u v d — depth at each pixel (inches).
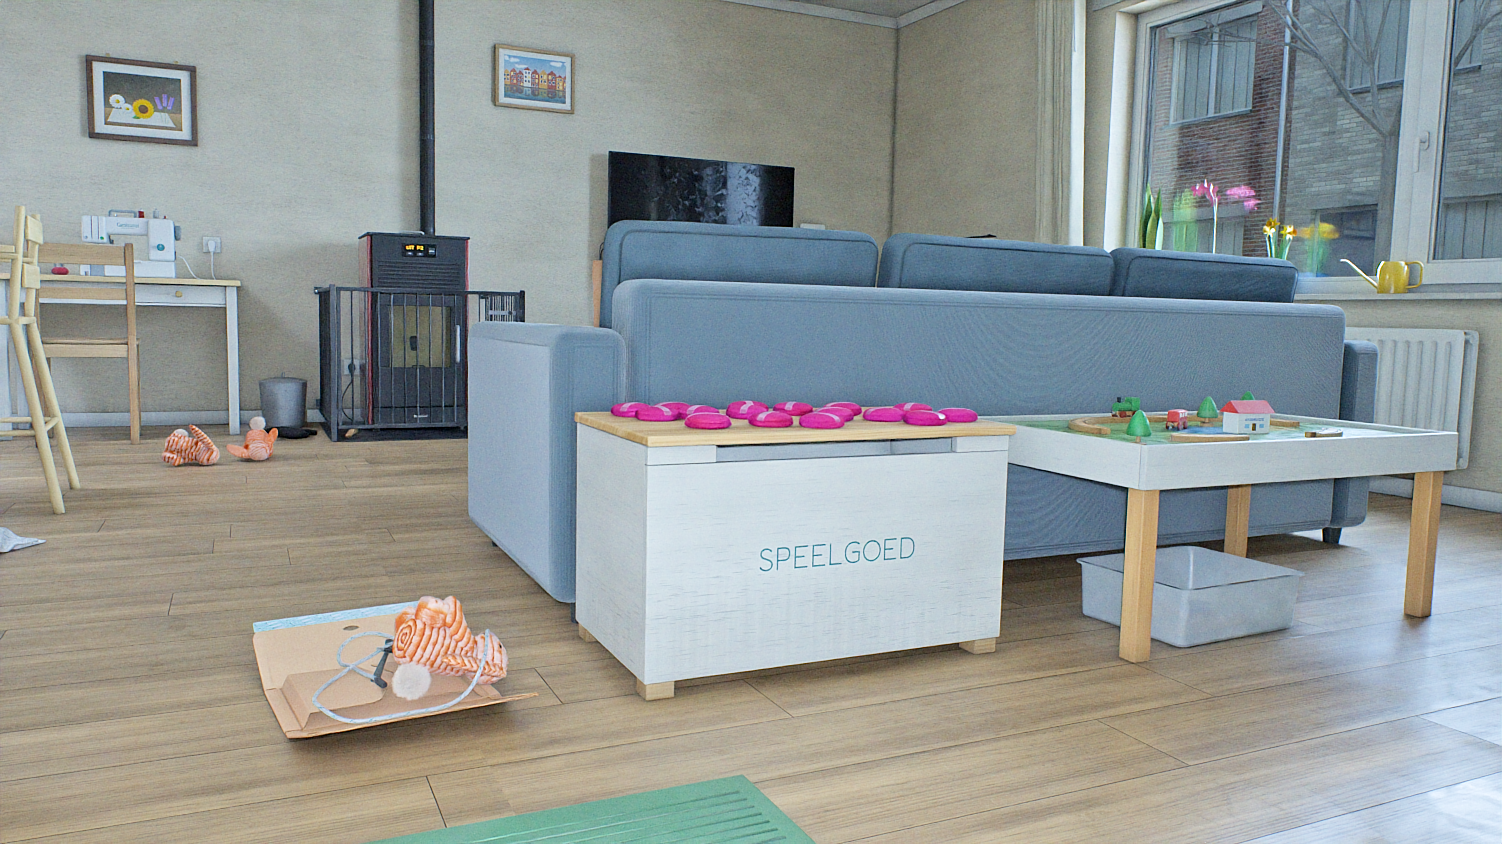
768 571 71.00
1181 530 110.13
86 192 205.81
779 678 73.27
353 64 224.04
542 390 83.42
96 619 83.14
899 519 75.14
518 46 238.26
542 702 67.74
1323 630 88.02
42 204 202.95
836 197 276.53
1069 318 101.07
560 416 81.04
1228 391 111.17
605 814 52.25
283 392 210.99
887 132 281.27
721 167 257.38
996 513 78.82
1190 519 110.54
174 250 202.09
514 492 92.75
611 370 82.05
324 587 94.15
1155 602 95.65
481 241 238.80
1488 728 67.08
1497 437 147.81
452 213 235.53
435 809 52.95
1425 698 72.29
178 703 66.14
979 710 68.13
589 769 57.99
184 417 216.29
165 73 209.17
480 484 106.07
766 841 49.86
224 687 69.08
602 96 247.53
